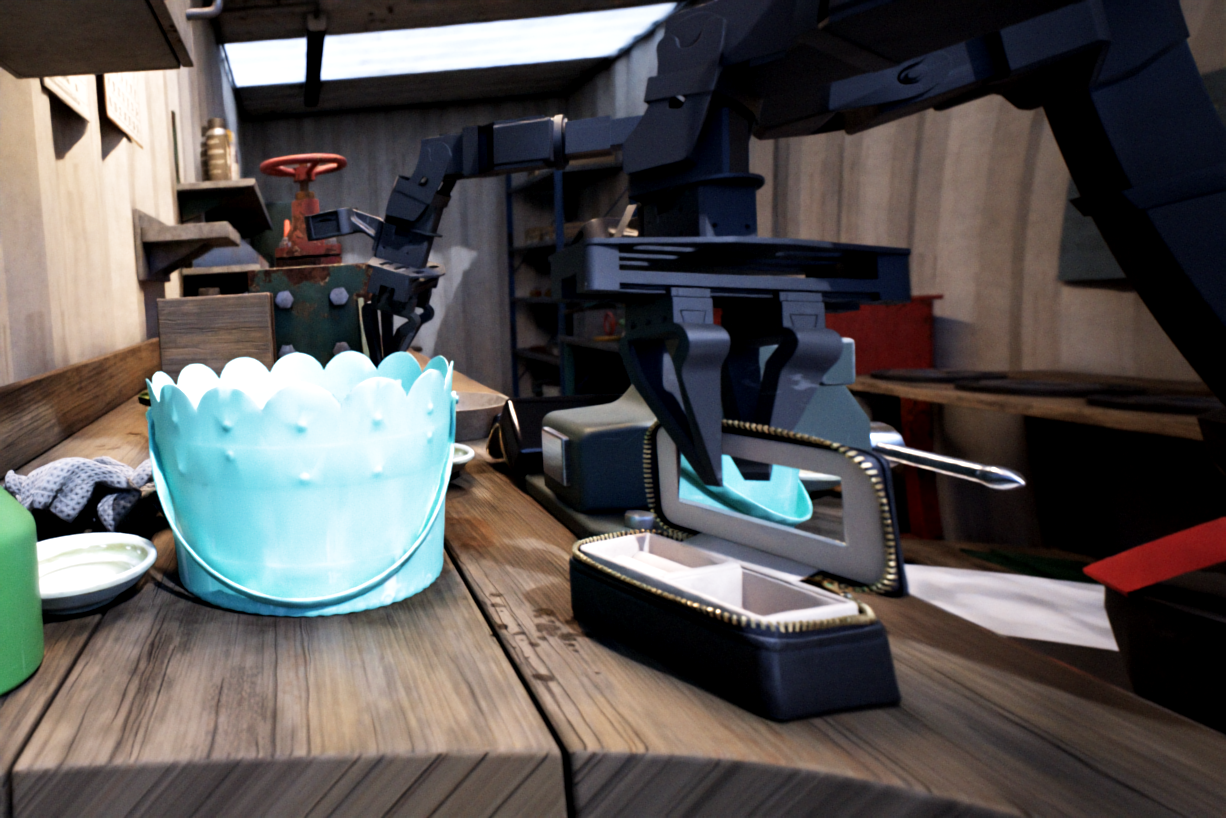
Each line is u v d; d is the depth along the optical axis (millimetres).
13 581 347
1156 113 523
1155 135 523
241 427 398
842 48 348
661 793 284
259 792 290
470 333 5731
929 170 2635
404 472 410
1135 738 329
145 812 292
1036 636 662
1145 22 520
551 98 5589
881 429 529
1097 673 604
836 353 356
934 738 306
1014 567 2179
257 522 403
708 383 358
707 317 360
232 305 798
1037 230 2385
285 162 1120
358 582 406
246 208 2691
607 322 4180
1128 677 606
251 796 290
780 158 3308
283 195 5691
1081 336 2330
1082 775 304
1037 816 282
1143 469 2304
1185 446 2245
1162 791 305
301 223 1163
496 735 295
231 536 412
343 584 404
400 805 288
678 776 284
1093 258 2269
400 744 292
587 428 509
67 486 542
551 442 545
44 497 530
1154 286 544
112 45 859
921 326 2489
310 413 389
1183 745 331
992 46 519
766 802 283
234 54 4214
